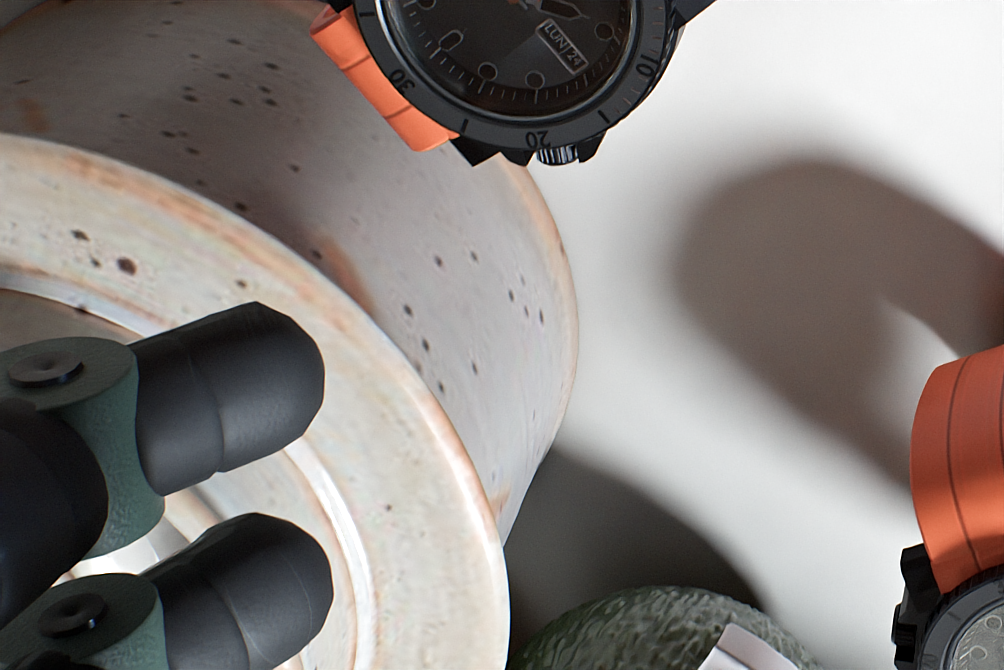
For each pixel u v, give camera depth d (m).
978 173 0.361
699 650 0.369
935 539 0.326
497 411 0.342
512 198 0.364
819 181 0.366
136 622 0.162
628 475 0.400
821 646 0.414
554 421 0.385
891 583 0.405
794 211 0.369
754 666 0.370
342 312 0.298
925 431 0.335
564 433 0.398
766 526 0.402
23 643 0.162
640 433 0.396
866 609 0.409
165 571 0.169
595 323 0.385
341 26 0.296
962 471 0.326
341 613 0.314
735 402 0.390
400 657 0.324
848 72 0.355
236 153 0.318
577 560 0.412
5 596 0.150
